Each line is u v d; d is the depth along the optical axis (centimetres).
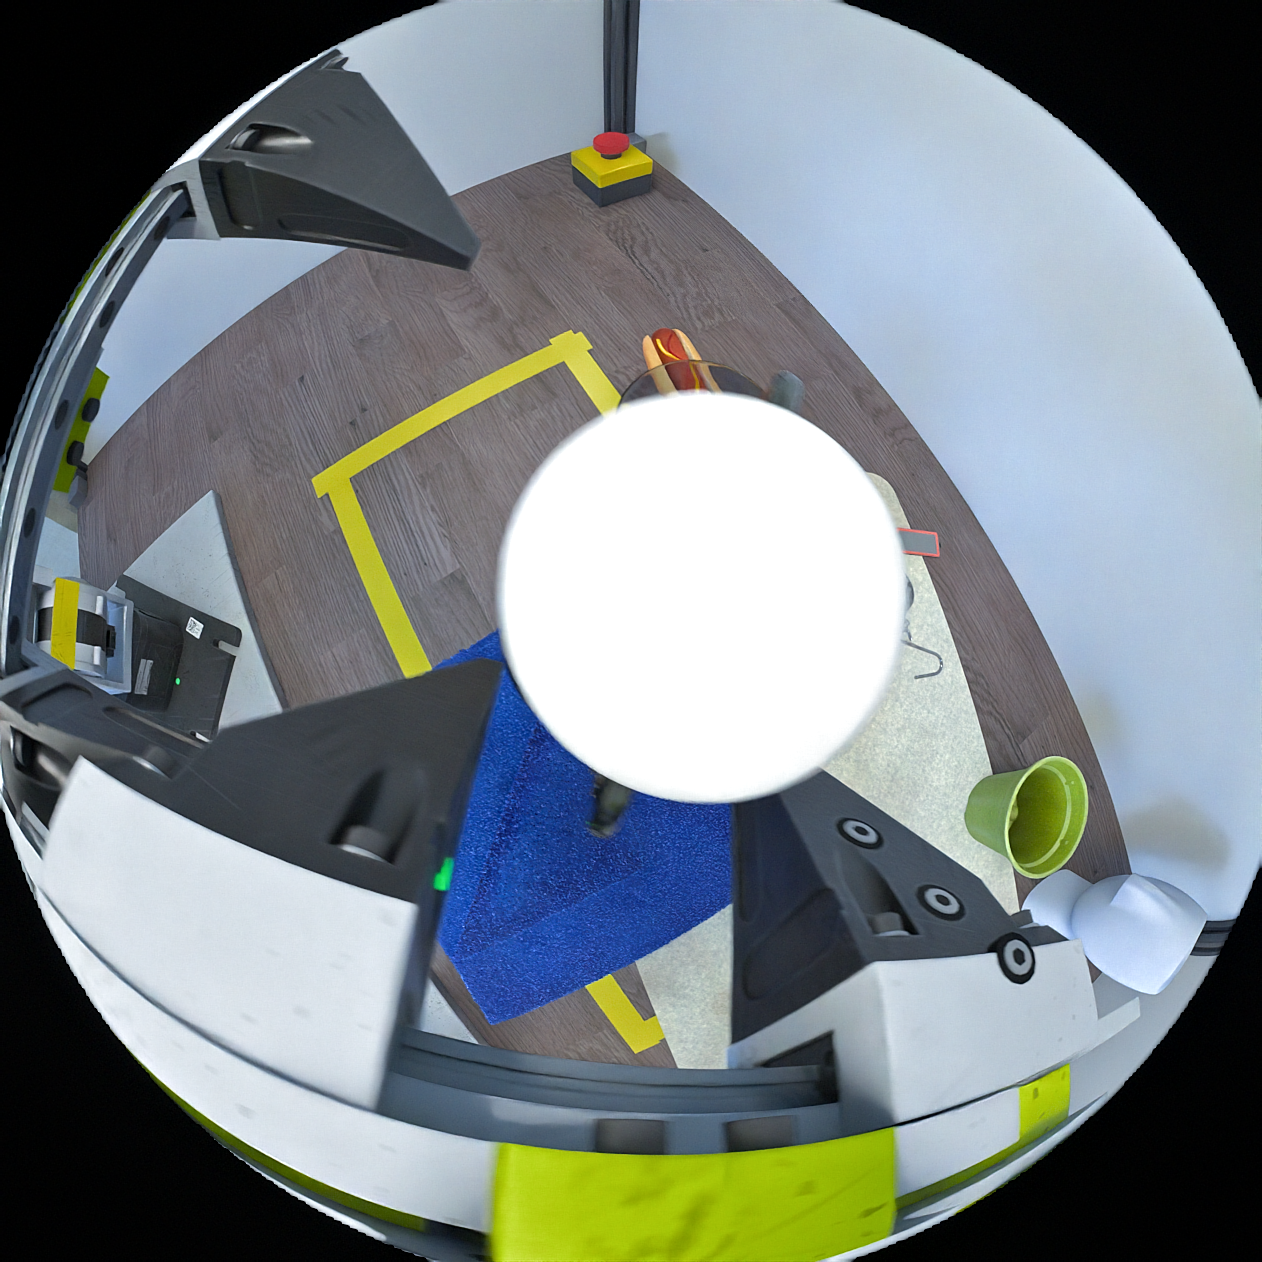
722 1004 40.1
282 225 7.4
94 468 47.5
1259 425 12.6
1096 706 42.5
